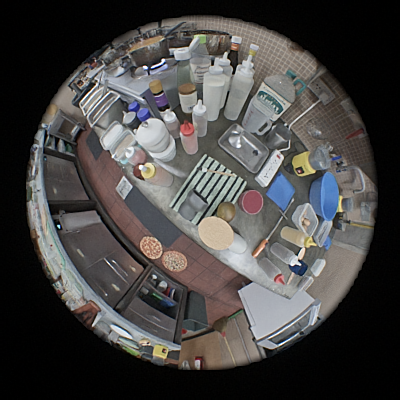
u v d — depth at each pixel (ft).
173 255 3.853
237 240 1.210
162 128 0.863
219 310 3.779
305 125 1.170
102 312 0.914
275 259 1.410
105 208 3.945
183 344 2.965
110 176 4.002
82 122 3.808
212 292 3.839
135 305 1.654
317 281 2.021
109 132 1.299
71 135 3.328
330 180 1.222
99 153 4.032
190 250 3.921
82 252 1.658
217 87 0.831
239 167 1.459
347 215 1.145
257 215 1.437
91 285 1.197
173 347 0.901
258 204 1.270
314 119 0.930
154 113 1.220
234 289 3.848
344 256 1.503
